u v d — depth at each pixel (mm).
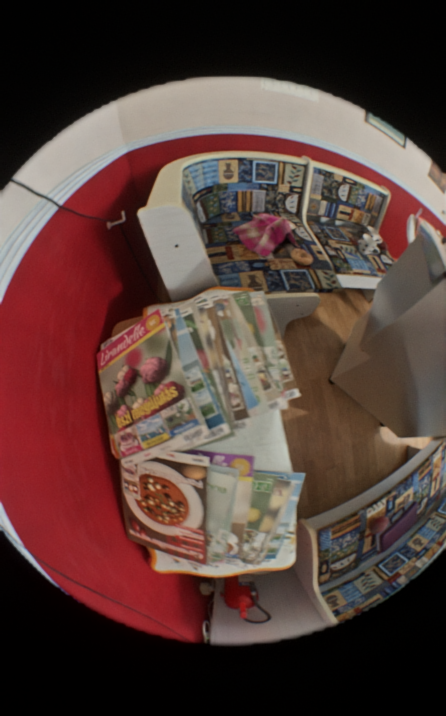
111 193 416
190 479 308
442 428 408
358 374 672
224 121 346
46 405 214
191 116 287
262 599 359
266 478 350
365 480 826
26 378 175
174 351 370
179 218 307
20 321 164
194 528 276
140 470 329
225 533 279
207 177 573
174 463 321
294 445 916
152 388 357
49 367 239
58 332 272
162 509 298
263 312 453
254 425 403
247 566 272
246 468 330
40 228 155
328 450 901
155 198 312
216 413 343
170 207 276
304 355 1062
